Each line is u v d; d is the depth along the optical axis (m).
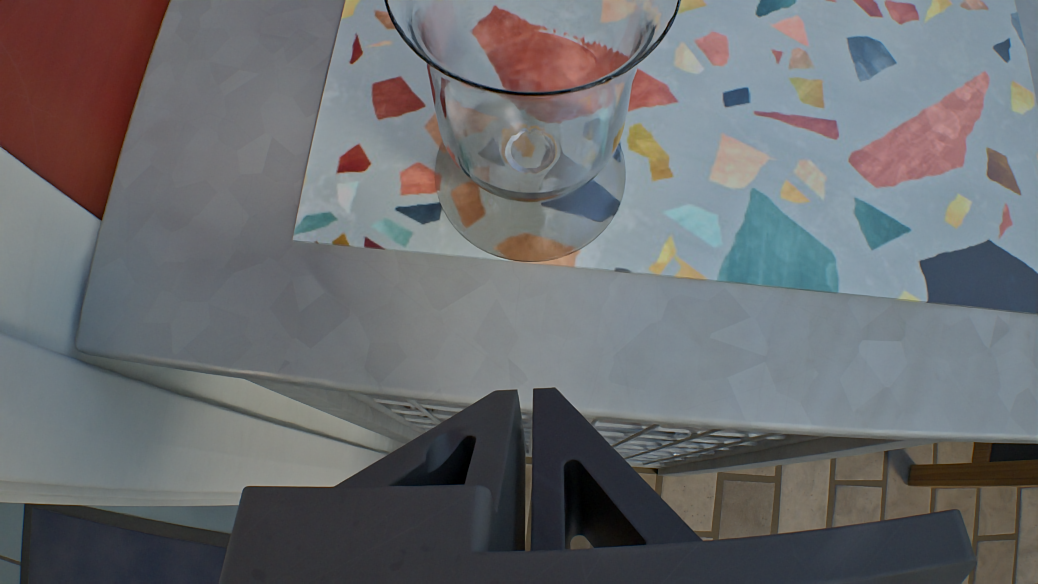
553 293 0.262
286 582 0.078
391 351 0.257
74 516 1.224
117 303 0.263
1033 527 1.193
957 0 0.292
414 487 0.087
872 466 1.239
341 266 0.265
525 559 0.078
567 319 0.259
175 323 0.261
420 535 0.082
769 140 0.274
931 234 0.263
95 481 0.278
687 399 0.251
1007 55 0.285
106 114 0.283
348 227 0.267
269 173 0.275
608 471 0.116
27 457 0.228
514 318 0.260
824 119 0.276
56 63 0.241
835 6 0.290
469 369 0.255
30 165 0.235
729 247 0.263
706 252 0.262
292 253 0.267
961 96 0.279
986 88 0.280
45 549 1.202
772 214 0.266
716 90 0.279
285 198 0.272
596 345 0.257
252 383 0.471
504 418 0.119
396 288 0.263
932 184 0.269
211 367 0.257
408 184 0.271
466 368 0.255
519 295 0.262
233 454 0.425
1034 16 0.294
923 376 0.251
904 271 0.260
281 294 0.263
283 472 0.525
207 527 1.227
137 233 0.270
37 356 0.231
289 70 0.287
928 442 0.409
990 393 0.249
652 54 0.284
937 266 0.260
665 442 0.757
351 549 0.081
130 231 0.270
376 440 0.883
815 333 0.256
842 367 0.253
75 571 1.192
